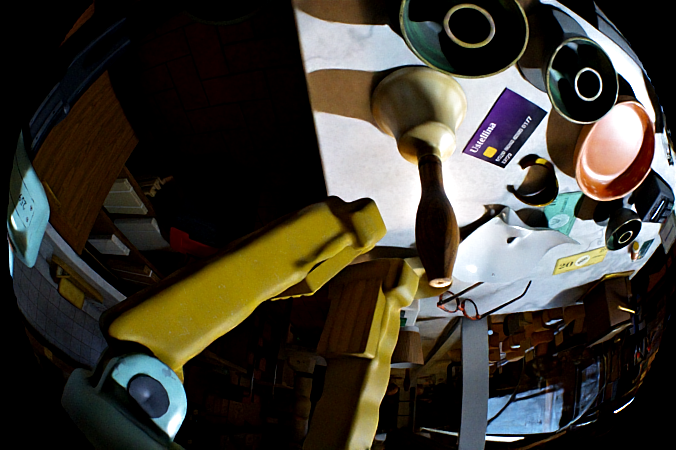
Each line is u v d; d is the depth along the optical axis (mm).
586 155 251
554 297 582
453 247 166
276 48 1073
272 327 3686
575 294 572
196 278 61
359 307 110
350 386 94
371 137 288
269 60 1121
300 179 1573
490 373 1734
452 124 217
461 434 529
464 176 317
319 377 4243
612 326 433
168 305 54
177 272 64
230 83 1213
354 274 121
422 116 210
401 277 111
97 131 886
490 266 429
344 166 322
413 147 218
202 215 1368
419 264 420
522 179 308
